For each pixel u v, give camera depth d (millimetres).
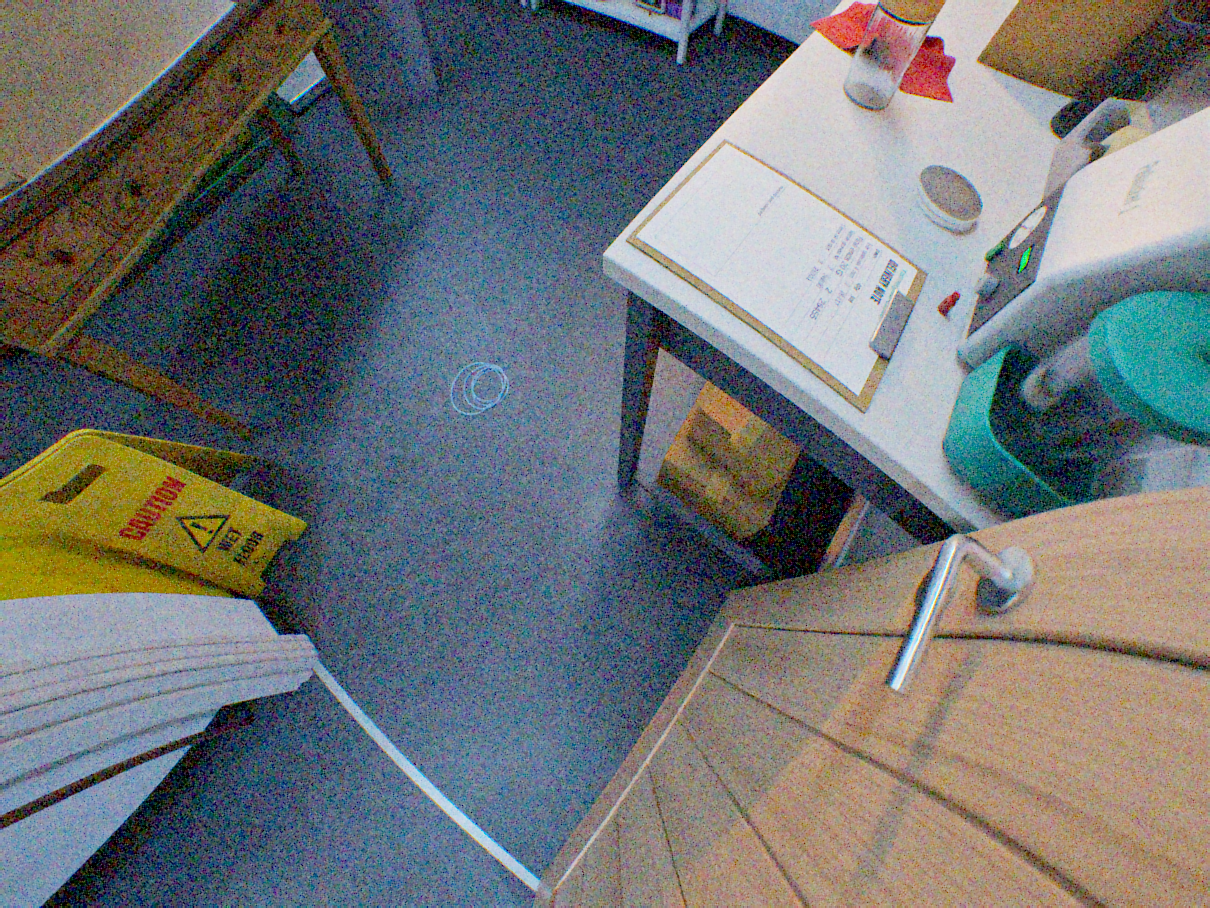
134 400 1451
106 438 801
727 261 481
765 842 382
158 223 916
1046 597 243
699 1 1983
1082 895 173
